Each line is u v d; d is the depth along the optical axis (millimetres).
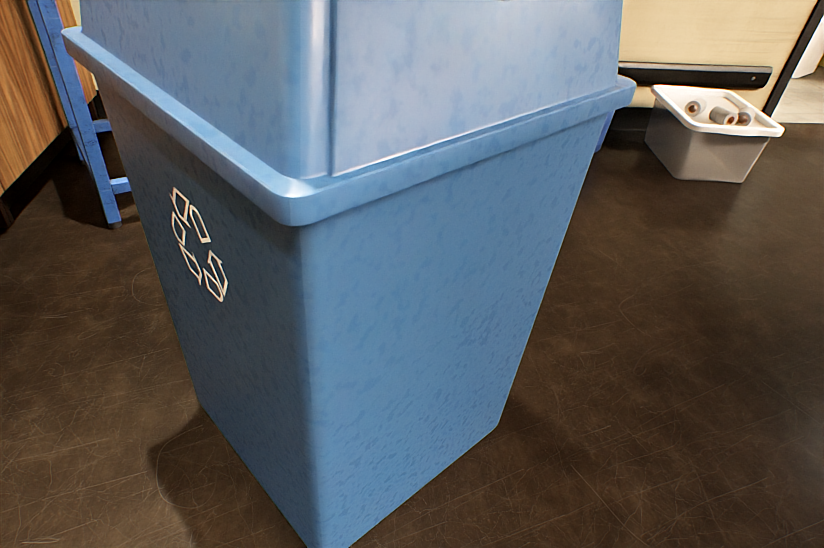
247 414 813
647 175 2106
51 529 884
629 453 1083
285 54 380
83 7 638
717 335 1387
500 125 532
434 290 636
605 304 1453
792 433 1155
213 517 917
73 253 1454
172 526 900
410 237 547
